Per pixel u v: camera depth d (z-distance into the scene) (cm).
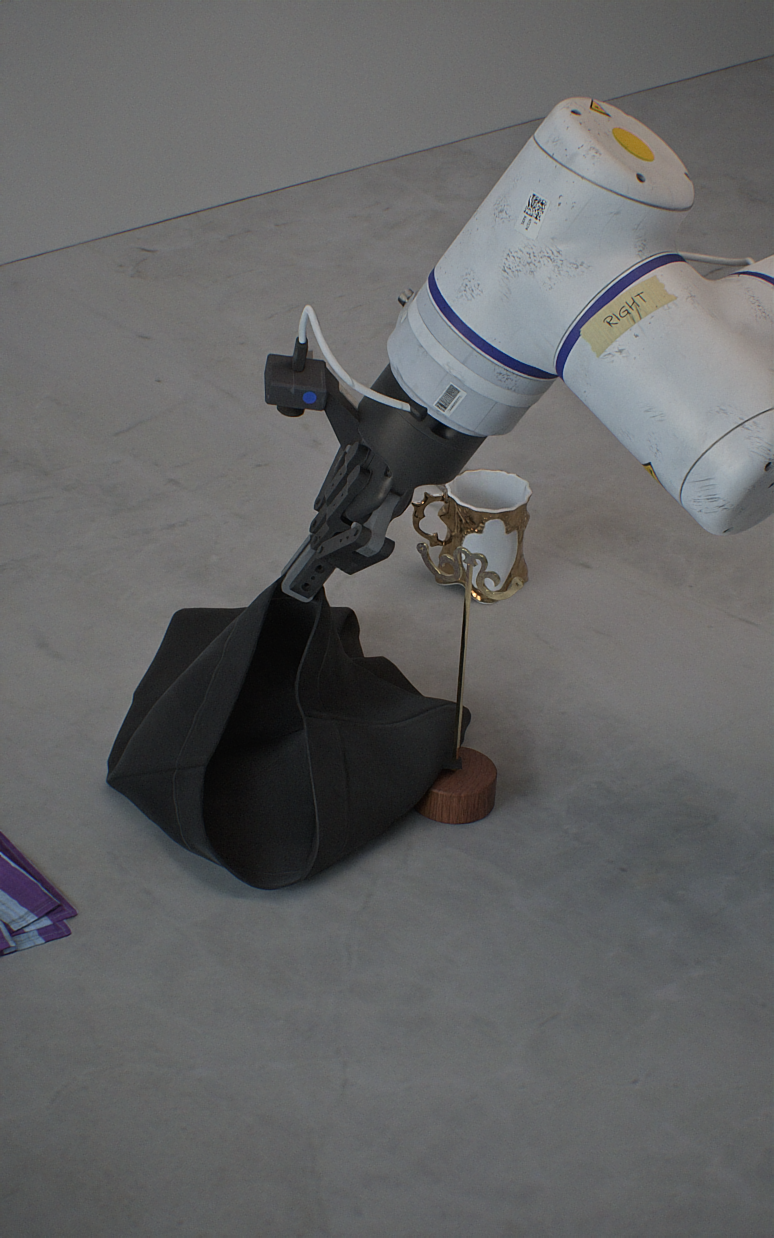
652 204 184.0
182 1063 183.9
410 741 205.9
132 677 217.4
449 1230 173.5
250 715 206.2
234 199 281.9
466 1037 187.3
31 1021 186.3
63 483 238.9
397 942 194.5
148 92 270.5
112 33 265.3
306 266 272.1
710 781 210.8
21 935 192.8
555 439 248.9
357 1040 186.5
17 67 260.8
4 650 219.3
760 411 180.7
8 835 201.5
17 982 189.3
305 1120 180.4
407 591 228.7
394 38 285.1
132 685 216.6
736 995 192.0
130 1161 176.7
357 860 201.3
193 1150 177.8
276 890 198.2
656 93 308.0
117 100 268.8
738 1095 184.3
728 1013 190.5
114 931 193.9
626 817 206.8
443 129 294.0
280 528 235.2
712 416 181.0
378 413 194.7
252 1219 173.4
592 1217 175.0
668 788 209.8
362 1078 183.7
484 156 293.3
